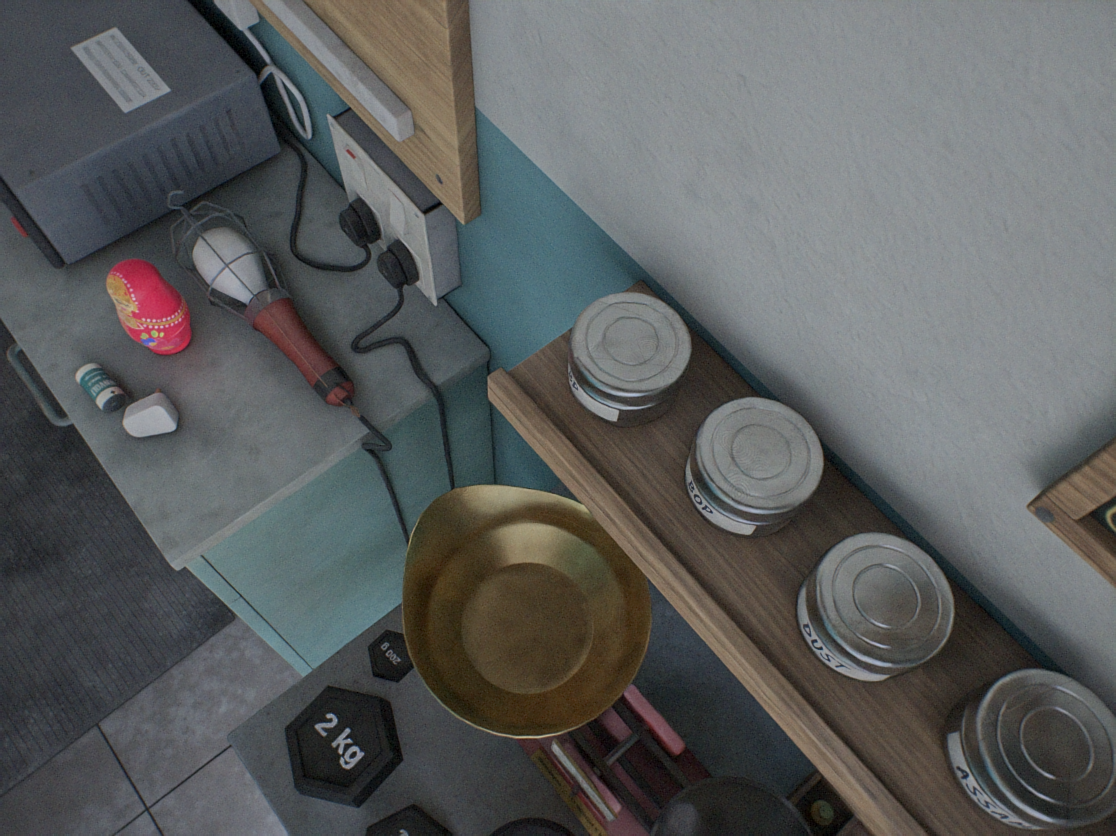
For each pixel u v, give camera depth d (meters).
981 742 0.443
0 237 0.993
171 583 1.659
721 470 0.501
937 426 0.459
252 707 1.574
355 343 0.940
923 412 0.461
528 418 0.548
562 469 0.548
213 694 1.581
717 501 0.502
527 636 0.788
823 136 0.406
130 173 0.930
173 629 1.622
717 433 0.510
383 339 0.954
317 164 1.054
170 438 0.896
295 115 1.016
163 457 0.887
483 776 0.844
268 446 0.896
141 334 0.884
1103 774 0.438
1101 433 0.380
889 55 0.355
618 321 0.541
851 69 0.373
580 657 0.781
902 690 0.497
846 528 0.537
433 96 0.661
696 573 0.521
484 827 0.825
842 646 0.463
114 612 1.633
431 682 0.717
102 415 0.904
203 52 0.954
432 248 0.830
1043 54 0.307
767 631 0.508
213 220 1.014
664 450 0.555
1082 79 0.302
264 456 0.891
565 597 0.804
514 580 0.809
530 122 0.609
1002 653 0.507
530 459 1.081
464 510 0.785
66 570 1.663
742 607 0.513
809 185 0.431
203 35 0.964
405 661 0.869
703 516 0.531
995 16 0.313
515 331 0.867
